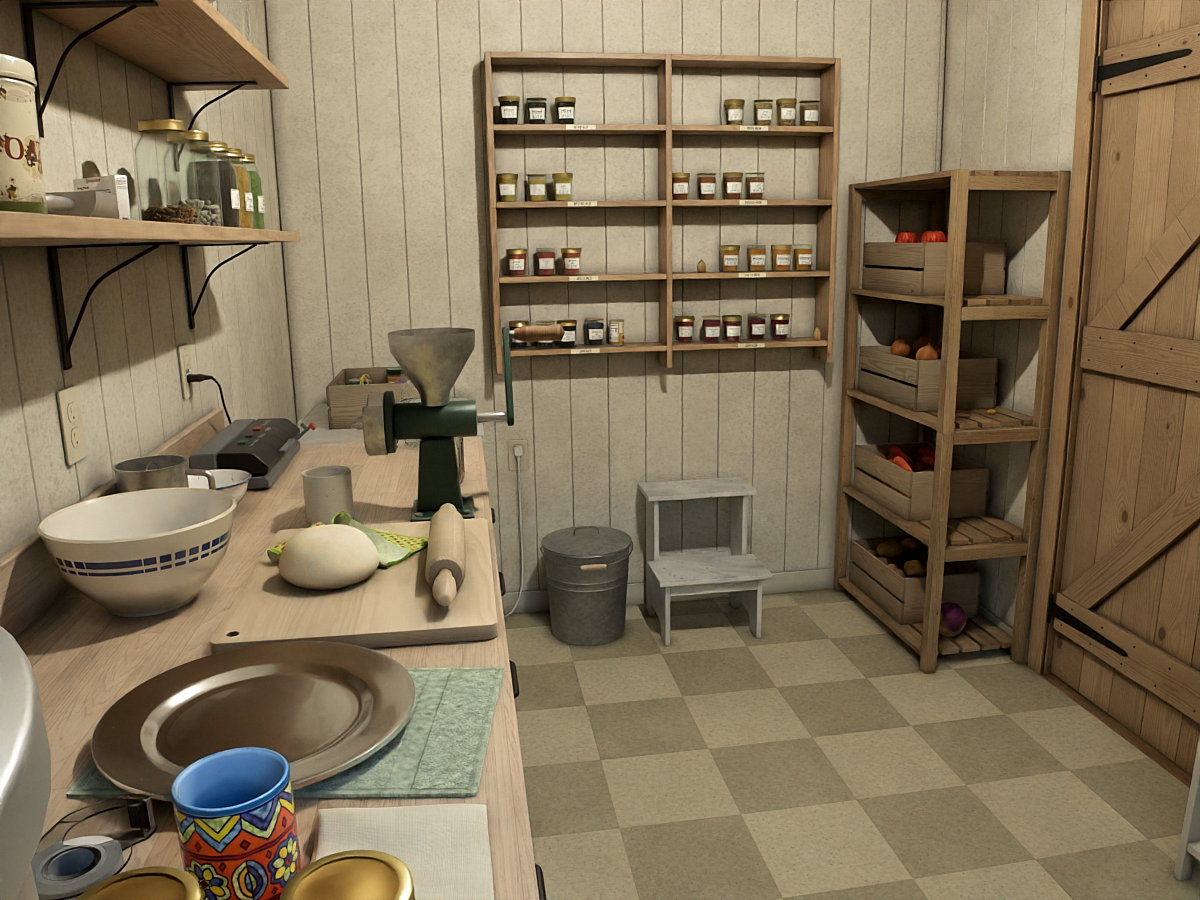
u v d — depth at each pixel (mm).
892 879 1946
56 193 1083
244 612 1124
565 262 3087
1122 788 2236
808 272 3197
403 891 478
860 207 3264
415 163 3045
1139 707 2444
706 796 2272
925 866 1984
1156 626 2374
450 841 698
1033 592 2887
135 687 920
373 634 1062
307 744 841
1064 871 1944
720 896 1912
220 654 999
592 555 3050
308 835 721
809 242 3313
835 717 2638
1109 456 2533
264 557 1325
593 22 3034
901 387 3035
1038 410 2761
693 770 2388
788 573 3577
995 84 2945
